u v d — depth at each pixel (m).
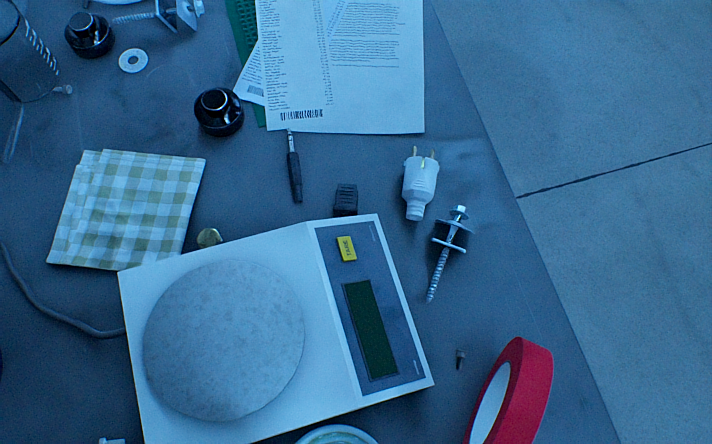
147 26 0.656
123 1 0.660
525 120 1.654
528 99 1.680
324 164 0.597
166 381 0.449
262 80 0.628
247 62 0.637
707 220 1.550
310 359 0.470
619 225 1.541
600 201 1.566
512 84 1.698
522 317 0.542
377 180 0.591
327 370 0.467
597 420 0.509
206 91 0.597
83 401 0.508
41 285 0.546
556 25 1.779
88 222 0.564
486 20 1.781
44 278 0.548
